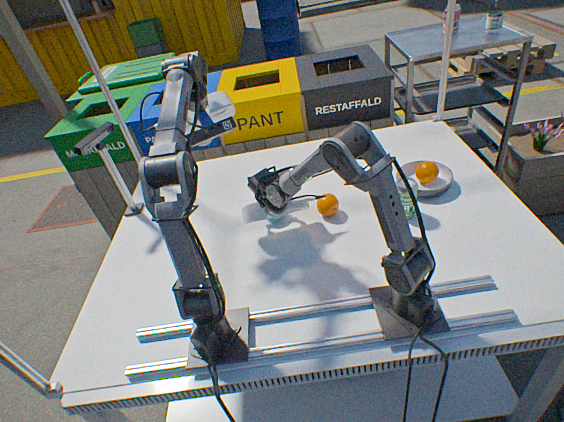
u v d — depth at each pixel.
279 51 5.263
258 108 1.566
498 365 1.310
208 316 0.732
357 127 0.649
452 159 1.252
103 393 0.796
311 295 0.905
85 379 0.827
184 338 0.869
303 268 0.979
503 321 0.759
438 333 0.771
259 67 1.864
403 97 1.877
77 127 1.631
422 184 1.161
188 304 0.725
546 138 1.905
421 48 1.566
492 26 1.530
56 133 1.617
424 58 1.476
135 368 0.808
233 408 1.351
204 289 0.720
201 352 0.763
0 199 3.486
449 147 1.312
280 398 1.351
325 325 0.832
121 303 0.991
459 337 0.759
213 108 0.926
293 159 1.430
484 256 0.908
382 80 1.493
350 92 1.533
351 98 1.550
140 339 0.884
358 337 0.773
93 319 0.963
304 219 1.136
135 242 1.190
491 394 1.240
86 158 1.693
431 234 0.996
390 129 1.486
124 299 1.000
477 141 1.872
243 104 1.540
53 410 1.713
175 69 0.751
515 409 1.154
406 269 0.678
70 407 0.793
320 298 0.893
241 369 0.786
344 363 0.758
